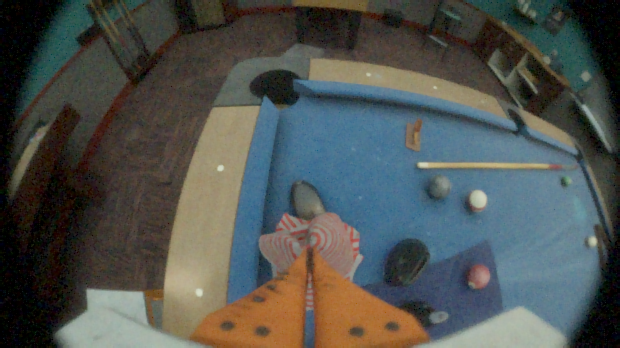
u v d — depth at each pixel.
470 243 0.362
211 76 1.769
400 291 0.320
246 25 2.439
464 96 0.552
